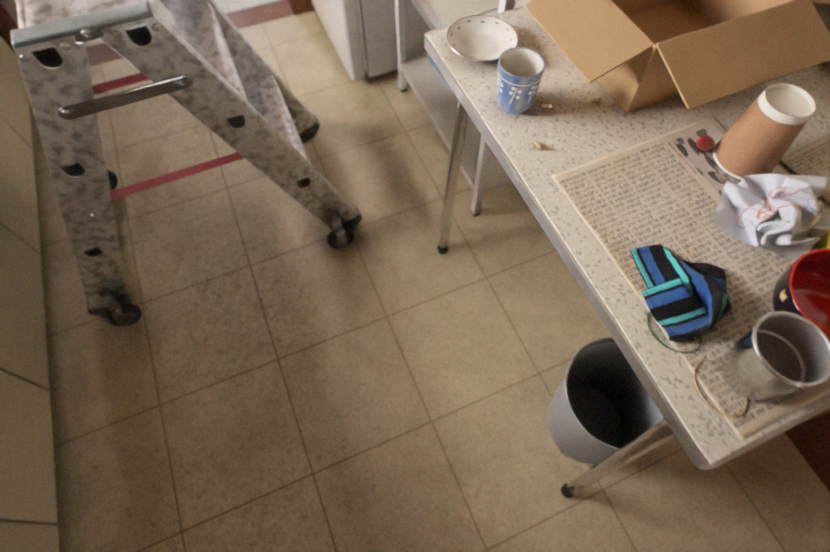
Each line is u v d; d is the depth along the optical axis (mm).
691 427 561
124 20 794
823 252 602
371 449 1215
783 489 1177
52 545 1021
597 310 650
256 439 1224
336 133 1713
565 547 1116
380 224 1533
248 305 1398
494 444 1223
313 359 1324
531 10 784
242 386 1287
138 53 845
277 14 2028
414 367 1316
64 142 918
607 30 728
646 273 652
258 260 1468
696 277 629
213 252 1480
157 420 1244
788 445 1226
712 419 566
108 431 1230
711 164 749
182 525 1131
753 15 724
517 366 1319
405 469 1193
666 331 604
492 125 783
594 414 1255
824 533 1134
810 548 1119
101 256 1180
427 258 1476
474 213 1536
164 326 1365
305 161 1221
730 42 709
